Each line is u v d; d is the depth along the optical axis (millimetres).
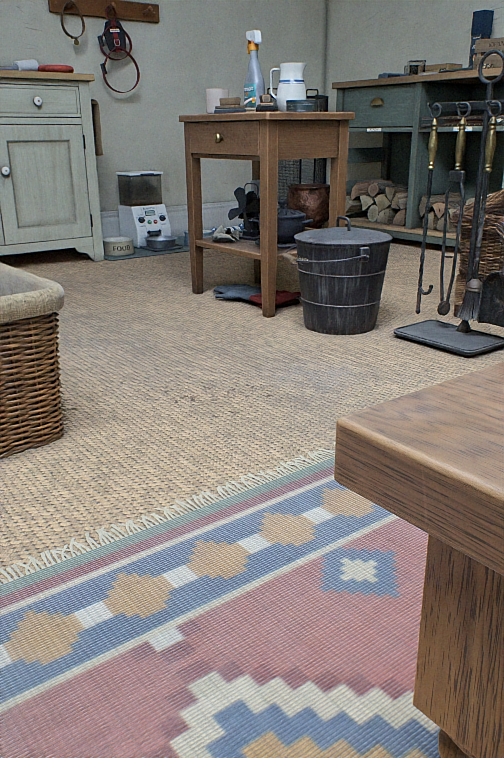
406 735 671
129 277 2802
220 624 823
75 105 2903
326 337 1969
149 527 1027
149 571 923
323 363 1750
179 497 1117
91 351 1864
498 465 259
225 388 1587
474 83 3307
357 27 3929
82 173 3001
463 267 2097
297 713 697
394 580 900
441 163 3399
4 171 2775
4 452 1262
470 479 251
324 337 1969
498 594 288
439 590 315
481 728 313
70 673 752
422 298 2408
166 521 1040
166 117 3651
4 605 860
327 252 1887
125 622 828
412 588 884
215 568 928
